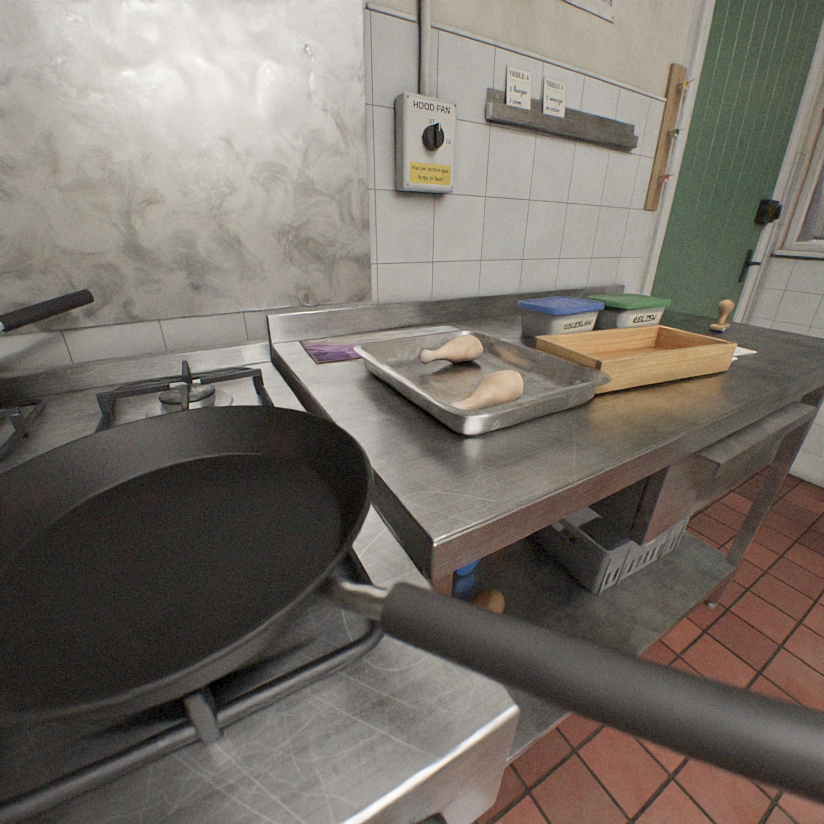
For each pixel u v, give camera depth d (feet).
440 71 2.482
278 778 0.554
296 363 2.187
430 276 3.035
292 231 2.408
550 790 2.603
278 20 1.966
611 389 1.771
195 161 2.032
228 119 2.032
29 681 0.530
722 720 0.310
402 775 0.559
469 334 2.366
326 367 2.121
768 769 0.287
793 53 4.355
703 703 0.321
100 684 0.532
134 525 0.842
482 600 3.132
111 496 0.935
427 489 1.106
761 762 0.290
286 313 2.557
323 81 2.177
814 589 4.098
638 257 4.234
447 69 2.499
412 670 0.706
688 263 4.842
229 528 0.838
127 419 1.678
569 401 1.550
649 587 3.441
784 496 5.658
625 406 1.645
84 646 0.583
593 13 2.861
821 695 3.090
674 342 2.300
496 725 0.624
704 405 1.657
